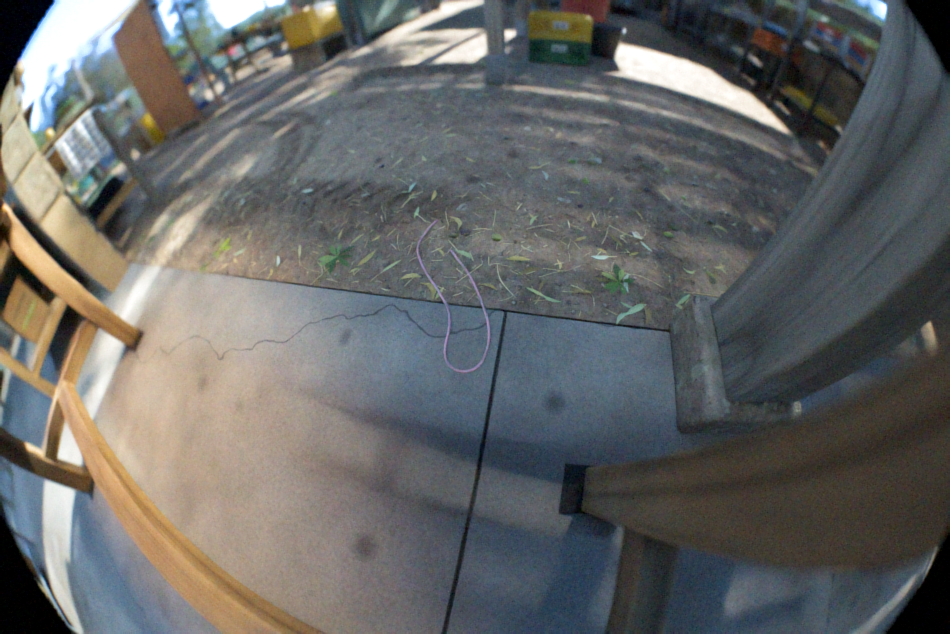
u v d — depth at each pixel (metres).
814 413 0.078
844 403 0.062
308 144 1.167
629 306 0.606
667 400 0.494
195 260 0.824
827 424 0.068
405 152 0.998
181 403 0.536
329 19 2.156
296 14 1.823
